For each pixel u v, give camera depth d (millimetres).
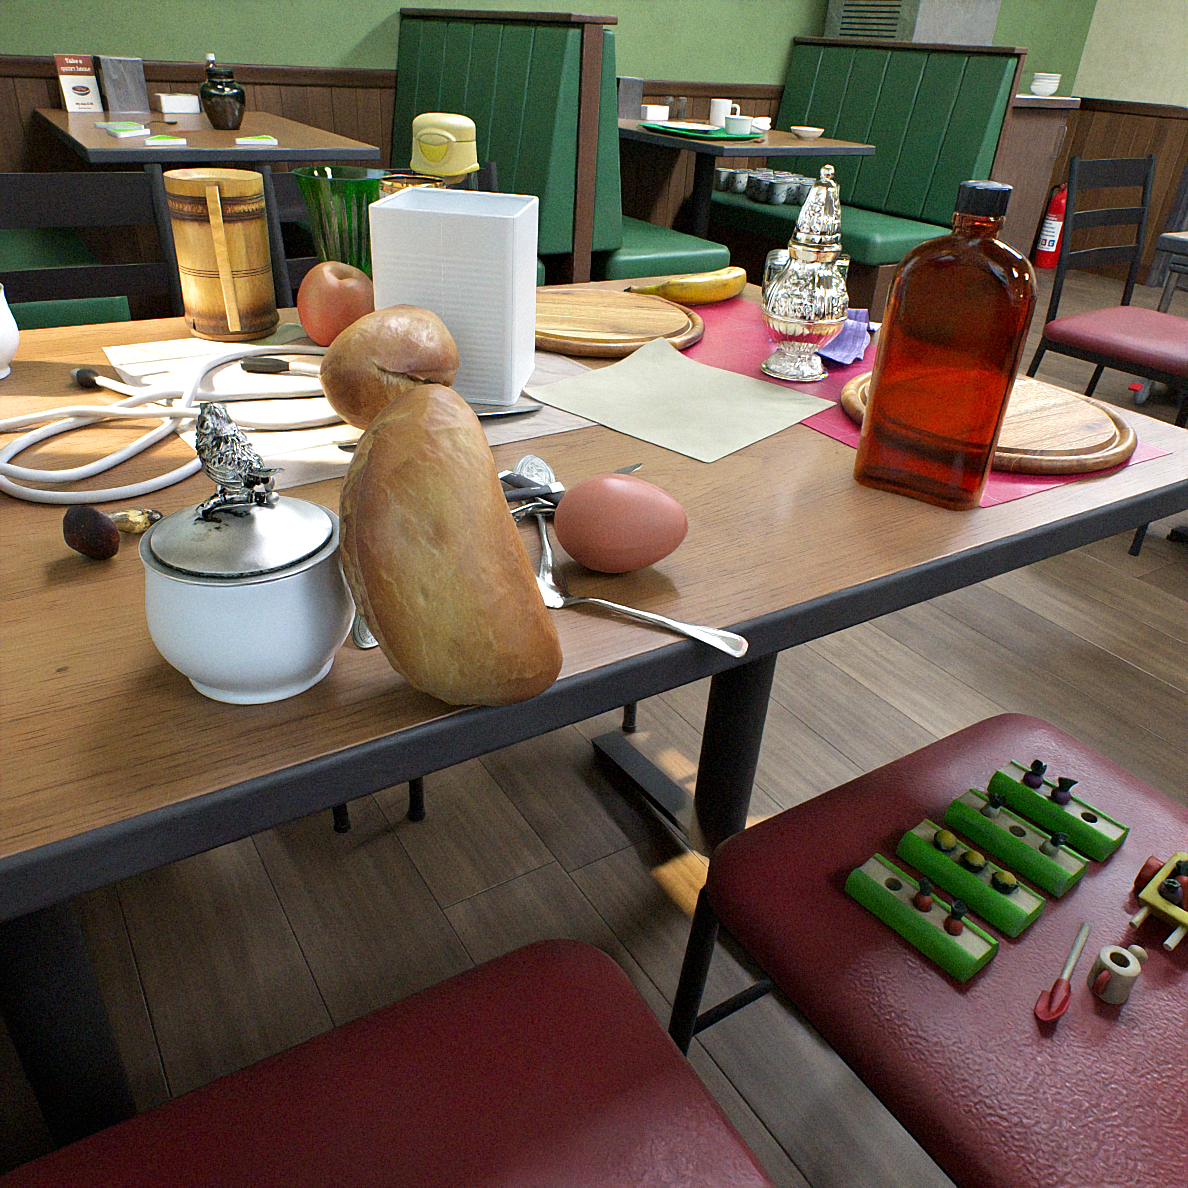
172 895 1269
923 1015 620
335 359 656
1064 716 1730
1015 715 917
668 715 1668
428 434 394
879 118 3892
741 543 619
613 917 1278
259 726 433
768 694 1188
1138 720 1731
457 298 777
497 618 396
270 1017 1122
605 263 2935
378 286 779
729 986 1194
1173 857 705
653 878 1341
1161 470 774
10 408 753
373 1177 511
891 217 3831
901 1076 595
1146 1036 612
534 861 1356
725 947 1245
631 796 1484
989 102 3493
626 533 538
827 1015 638
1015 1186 538
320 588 428
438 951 1215
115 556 559
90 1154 519
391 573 386
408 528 383
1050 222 5424
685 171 4237
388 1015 603
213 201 842
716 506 666
